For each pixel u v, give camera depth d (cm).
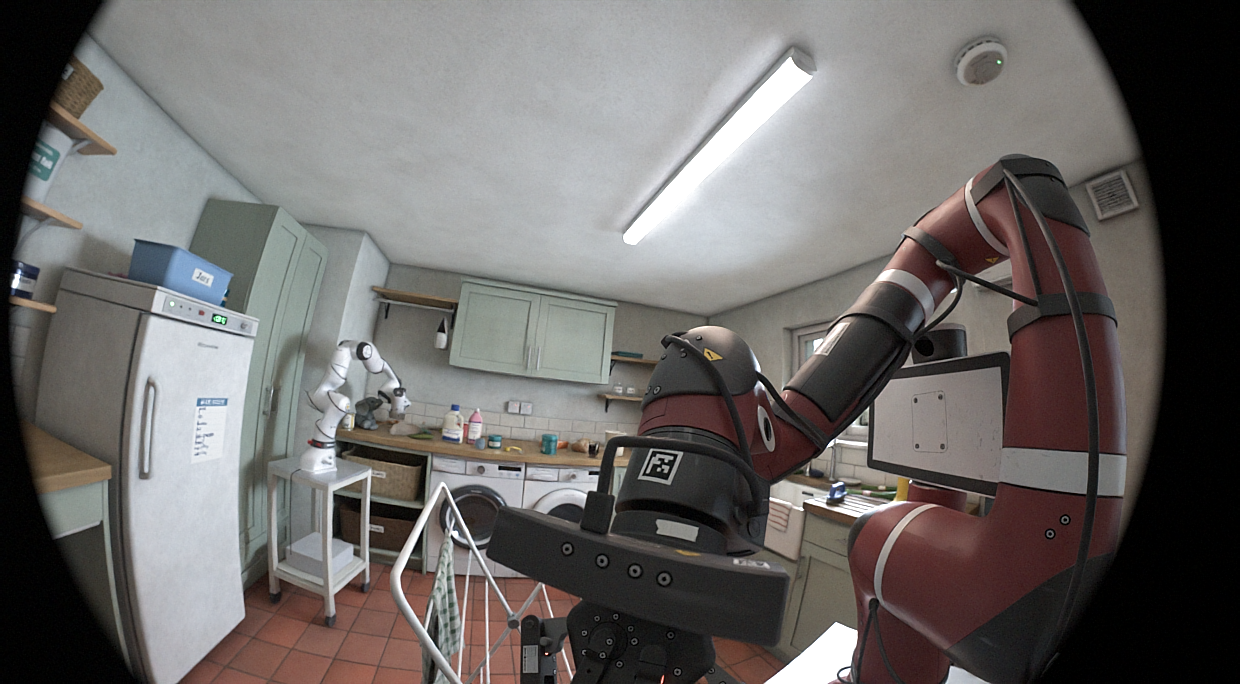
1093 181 45.4
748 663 106.9
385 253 229.9
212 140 90.6
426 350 248.1
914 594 17.7
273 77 69.3
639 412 288.3
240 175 119.6
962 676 20.9
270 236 117.3
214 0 38.9
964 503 24.4
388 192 145.3
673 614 8.9
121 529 37.5
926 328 25.8
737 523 16.8
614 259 210.3
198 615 52.8
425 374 244.7
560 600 165.6
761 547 16.8
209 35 47.5
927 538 20.0
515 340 240.2
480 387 255.2
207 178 102.6
